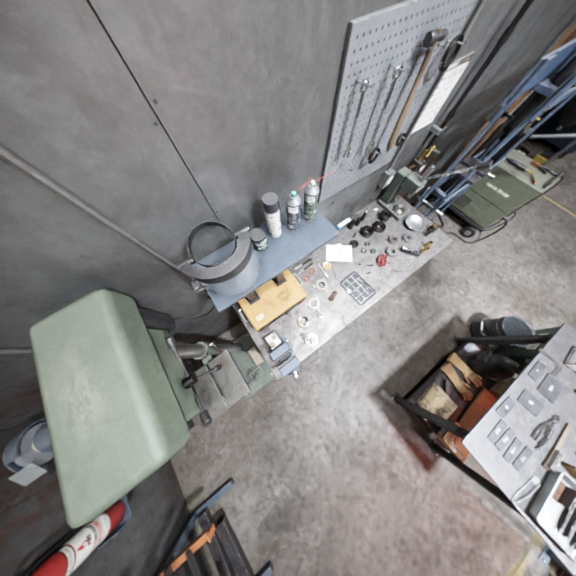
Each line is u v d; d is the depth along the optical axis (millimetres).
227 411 1791
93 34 278
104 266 583
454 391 1664
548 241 2433
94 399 451
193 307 1153
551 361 1143
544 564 1421
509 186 1882
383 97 700
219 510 1544
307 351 1157
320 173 861
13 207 368
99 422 434
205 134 465
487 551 1450
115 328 519
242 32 367
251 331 1203
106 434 426
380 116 708
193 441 1710
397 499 1560
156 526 1286
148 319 735
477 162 1470
